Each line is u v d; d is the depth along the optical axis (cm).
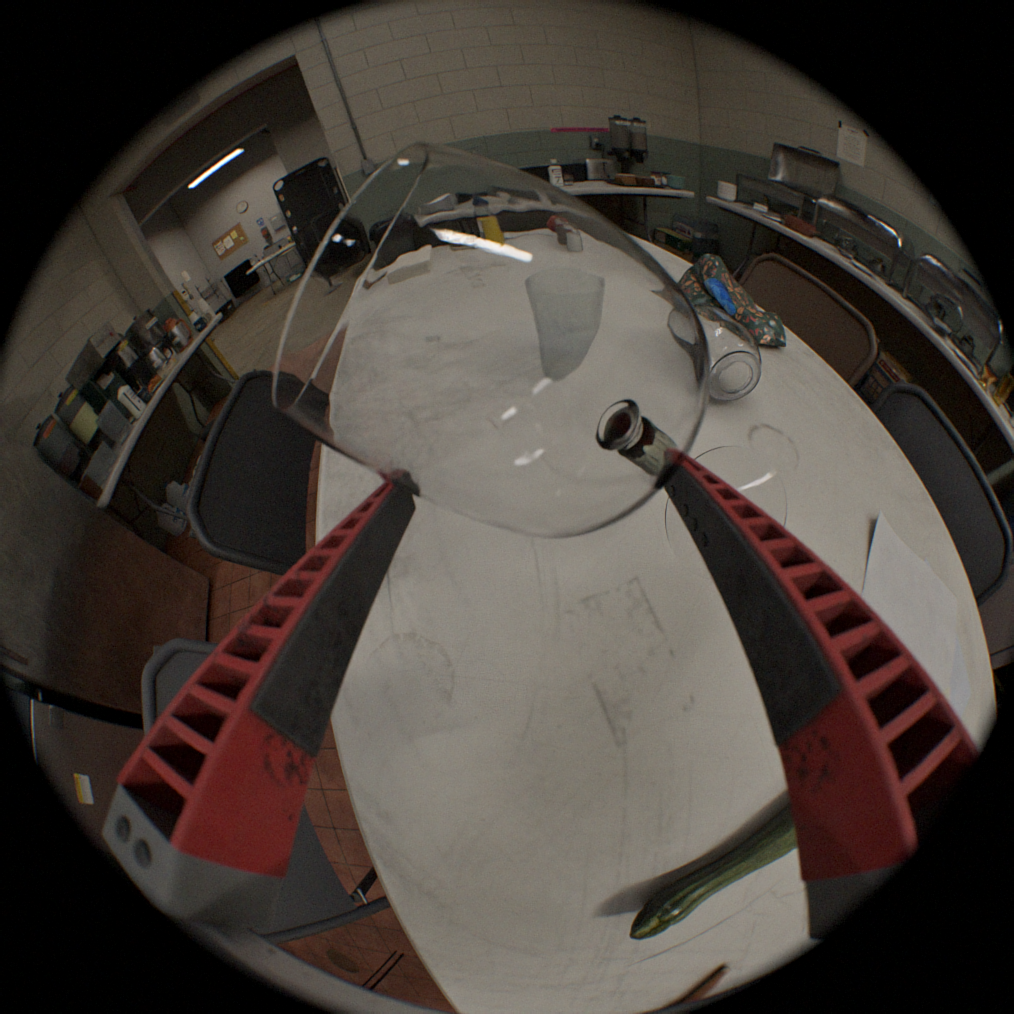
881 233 40.4
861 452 24.3
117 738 36.1
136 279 95.7
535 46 57.3
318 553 6.8
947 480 20.5
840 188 54.8
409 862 14.8
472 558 26.9
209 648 32.2
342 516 31.5
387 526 8.7
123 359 97.6
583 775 17.5
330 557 6.7
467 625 24.3
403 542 28.8
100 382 80.7
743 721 16.7
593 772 17.5
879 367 88.2
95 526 56.7
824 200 59.3
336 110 78.2
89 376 69.7
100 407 87.5
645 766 17.0
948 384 54.2
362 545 7.3
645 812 15.1
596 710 19.7
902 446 29.4
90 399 78.7
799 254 126.1
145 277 100.7
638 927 7.8
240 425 48.4
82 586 45.2
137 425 87.3
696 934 7.0
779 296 54.0
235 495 42.7
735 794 13.9
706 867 10.6
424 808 17.4
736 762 15.3
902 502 19.9
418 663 23.3
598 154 147.0
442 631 24.3
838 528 21.4
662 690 19.4
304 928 11.7
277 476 52.0
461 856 15.1
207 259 400.6
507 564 26.2
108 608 55.4
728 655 19.5
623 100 99.5
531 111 111.5
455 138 124.6
